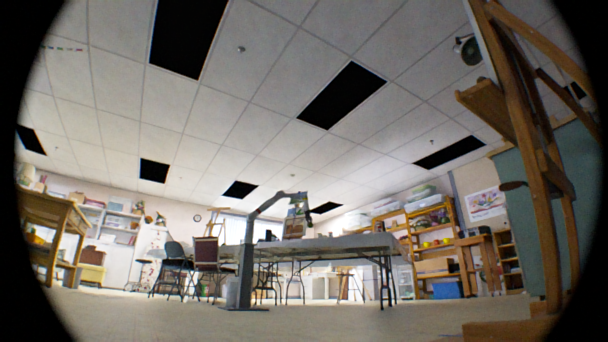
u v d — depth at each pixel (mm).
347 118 3468
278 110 3320
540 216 532
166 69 2679
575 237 699
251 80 2852
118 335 669
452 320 1224
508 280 3324
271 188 5756
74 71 2594
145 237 5501
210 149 4218
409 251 5296
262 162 4627
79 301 1389
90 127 3602
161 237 5689
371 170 4902
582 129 900
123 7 1995
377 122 3543
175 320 1203
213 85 2916
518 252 1041
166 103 3177
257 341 810
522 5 1918
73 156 4434
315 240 2756
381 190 5828
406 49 2457
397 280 4950
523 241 1022
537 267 943
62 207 2014
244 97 3101
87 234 5145
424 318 1424
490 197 4100
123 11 2030
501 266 3347
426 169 4858
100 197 5587
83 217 2456
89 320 809
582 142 893
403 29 2259
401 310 2171
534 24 2065
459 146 4090
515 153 1144
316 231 8405
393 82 2862
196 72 2735
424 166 4745
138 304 1945
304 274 7728
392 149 4199
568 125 958
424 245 4784
